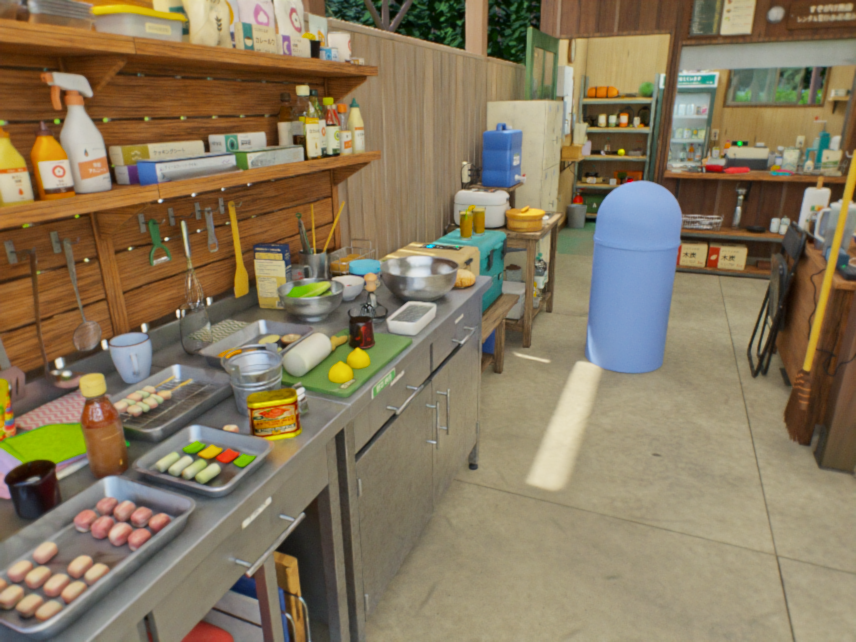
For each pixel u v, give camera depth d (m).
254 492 0.998
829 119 6.746
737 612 1.780
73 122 1.203
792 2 4.637
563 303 4.574
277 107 1.968
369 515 1.521
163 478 1.004
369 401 1.372
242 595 1.367
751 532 2.112
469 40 4.050
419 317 1.710
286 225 2.093
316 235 2.281
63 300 1.342
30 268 1.263
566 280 5.174
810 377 2.440
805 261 3.008
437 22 46.081
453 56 3.510
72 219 1.339
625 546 2.051
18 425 1.205
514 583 1.897
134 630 0.824
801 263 3.089
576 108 7.245
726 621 1.750
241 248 1.885
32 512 0.926
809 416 2.594
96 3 1.330
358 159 2.101
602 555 2.011
